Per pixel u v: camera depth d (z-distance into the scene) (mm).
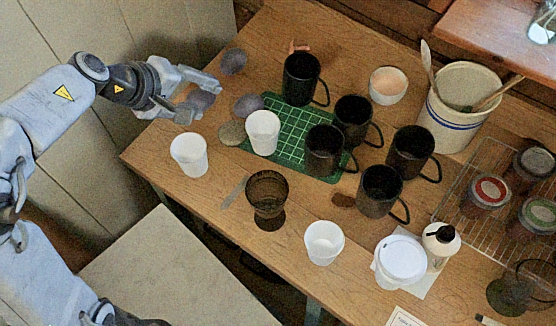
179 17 1327
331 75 1244
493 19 910
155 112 731
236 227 1078
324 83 1120
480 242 1043
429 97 1039
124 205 1618
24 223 464
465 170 1115
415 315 984
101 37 1137
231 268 1829
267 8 1347
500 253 1031
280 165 1140
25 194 451
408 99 1203
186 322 1031
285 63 1121
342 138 1037
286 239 1061
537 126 1089
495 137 1147
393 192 1051
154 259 1093
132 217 1707
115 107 1307
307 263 1037
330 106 1204
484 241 1043
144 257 1096
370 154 1142
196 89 1171
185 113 668
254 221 1082
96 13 1089
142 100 680
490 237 1047
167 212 1140
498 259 1026
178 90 1509
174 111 668
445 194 1092
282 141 1164
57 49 1056
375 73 1166
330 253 1035
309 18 1275
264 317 1029
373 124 1059
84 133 1264
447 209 1077
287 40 1298
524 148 1001
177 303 1049
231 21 1549
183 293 1057
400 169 1061
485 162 1121
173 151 1079
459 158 1128
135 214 1712
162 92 705
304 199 1100
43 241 532
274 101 1214
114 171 1464
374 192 1093
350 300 1001
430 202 1085
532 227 934
